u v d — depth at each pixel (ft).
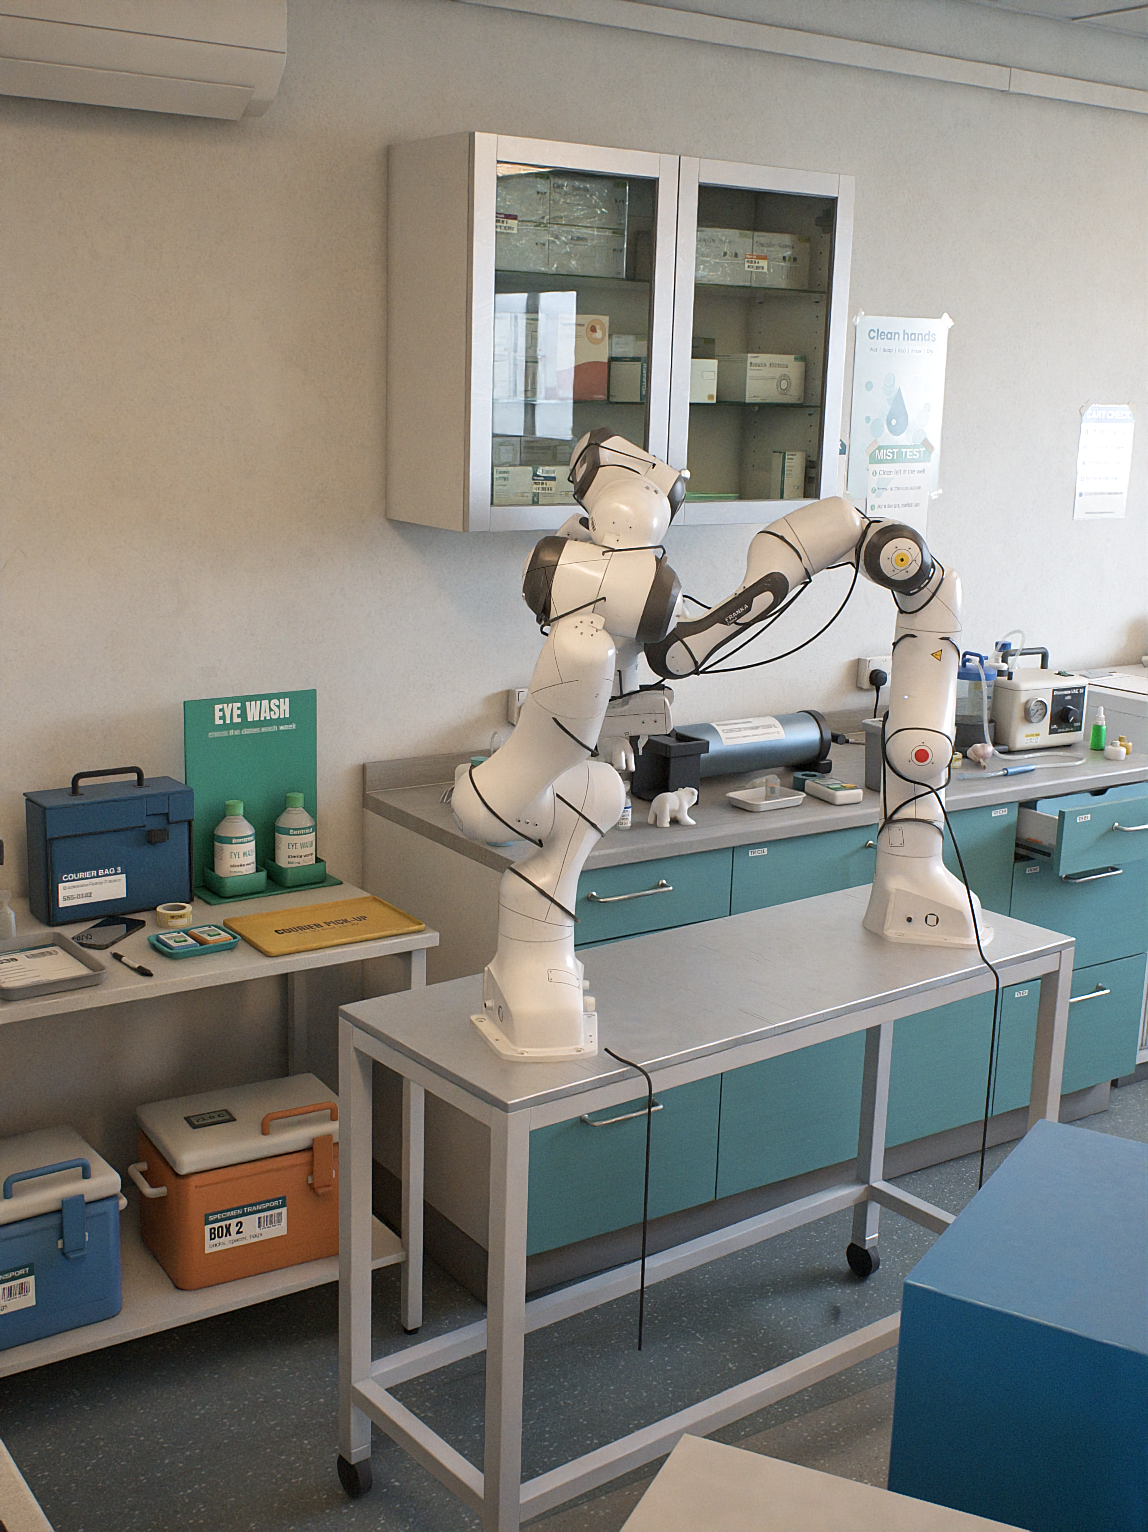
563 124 11.489
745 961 9.343
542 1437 9.614
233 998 11.403
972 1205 6.122
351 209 10.776
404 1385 10.063
